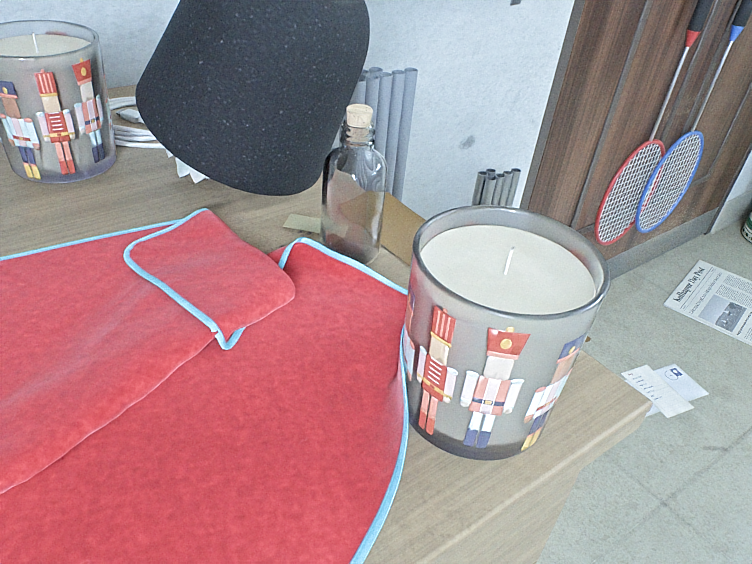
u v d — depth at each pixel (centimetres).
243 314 34.1
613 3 104.7
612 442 33.0
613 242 150.8
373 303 37.8
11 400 29.7
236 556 24.9
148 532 25.4
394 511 27.1
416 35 83.3
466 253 28.2
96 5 58.8
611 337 152.6
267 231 43.6
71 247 40.2
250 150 41.6
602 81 115.2
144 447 28.6
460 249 28.4
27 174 46.0
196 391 31.5
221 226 41.9
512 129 106.9
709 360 148.5
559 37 101.0
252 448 29.0
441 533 26.4
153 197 46.0
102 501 26.3
